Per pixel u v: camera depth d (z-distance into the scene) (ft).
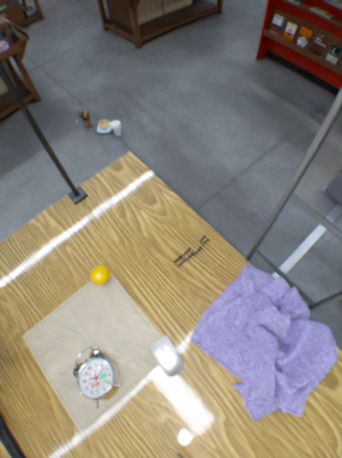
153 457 2.012
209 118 7.845
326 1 6.000
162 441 2.068
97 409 2.193
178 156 7.214
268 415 2.121
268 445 2.012
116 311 2.581
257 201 6.467
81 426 2.129
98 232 2.986
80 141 7.640
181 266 2.765
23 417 2.159
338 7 5.866
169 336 2.461
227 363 2.317
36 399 2.233
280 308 2.450
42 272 2.794
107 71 9.233
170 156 7.225
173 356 2.312
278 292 2.549
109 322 2.535
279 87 8.460
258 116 7.823
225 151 7.230
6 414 2.166
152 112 8.065
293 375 2.186
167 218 3.032
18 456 1.919
